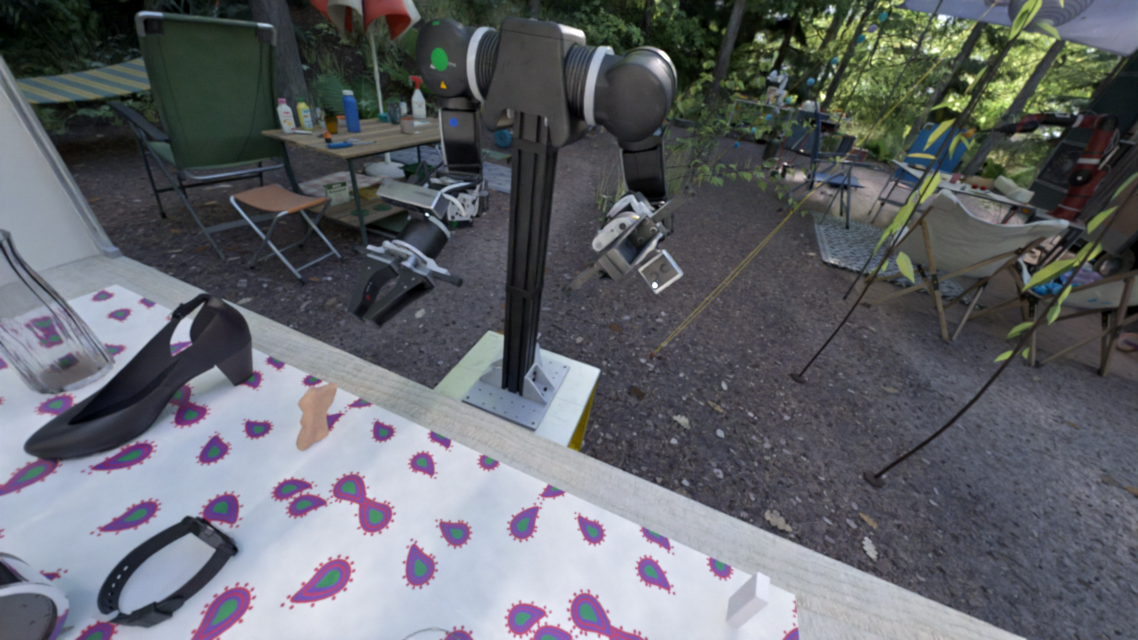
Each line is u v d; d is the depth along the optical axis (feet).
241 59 6.024
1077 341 8.951
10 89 1.906
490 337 3.734
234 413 1.658
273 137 6.581
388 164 11.479
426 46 1.901
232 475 1.444
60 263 2.297
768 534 1.554
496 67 1.812
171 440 1.519
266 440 1.579
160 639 1.051
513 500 1.522
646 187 2.102
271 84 6.639
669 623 1.257
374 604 1.189
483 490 1.538
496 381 3.146
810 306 8.468
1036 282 3.397
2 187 2.009
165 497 1.348
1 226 2.046
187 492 1.372
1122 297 6.743
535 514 1.489
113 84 9.152
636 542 1.455
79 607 1.078
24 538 1.187
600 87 1.725
